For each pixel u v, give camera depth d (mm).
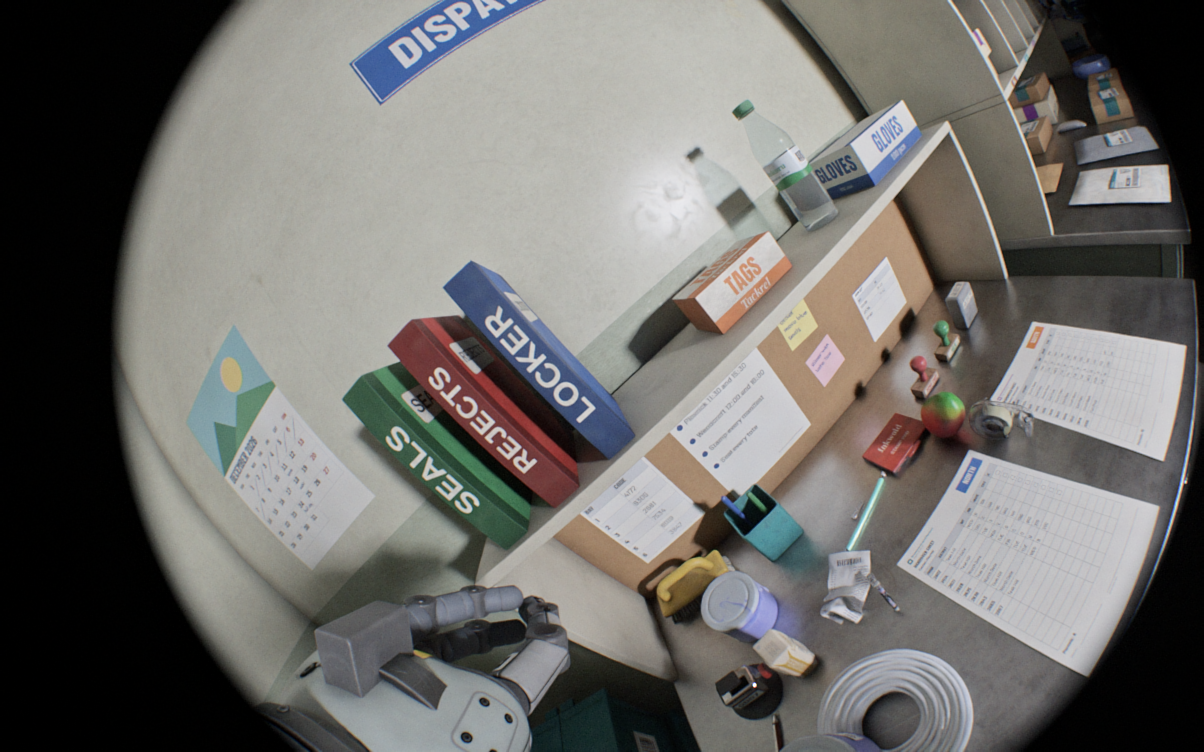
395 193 435
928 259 717
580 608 416
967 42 346
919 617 287
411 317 465
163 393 290
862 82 585
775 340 606
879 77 544
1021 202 468
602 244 536
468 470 343
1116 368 258
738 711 315
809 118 618
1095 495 206
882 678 228
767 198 607
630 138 528
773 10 570
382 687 52
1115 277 317
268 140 339
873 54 512
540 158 493
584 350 547
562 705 532
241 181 331
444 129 443
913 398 561
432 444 318
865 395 663
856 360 669
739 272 425
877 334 680
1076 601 153
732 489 616
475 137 460
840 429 645
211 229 318
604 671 628
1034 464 305
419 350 298
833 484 555
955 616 255
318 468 430
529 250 507
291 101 341
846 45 540
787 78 595
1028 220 476
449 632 133
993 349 483
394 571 482
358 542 459
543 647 116
